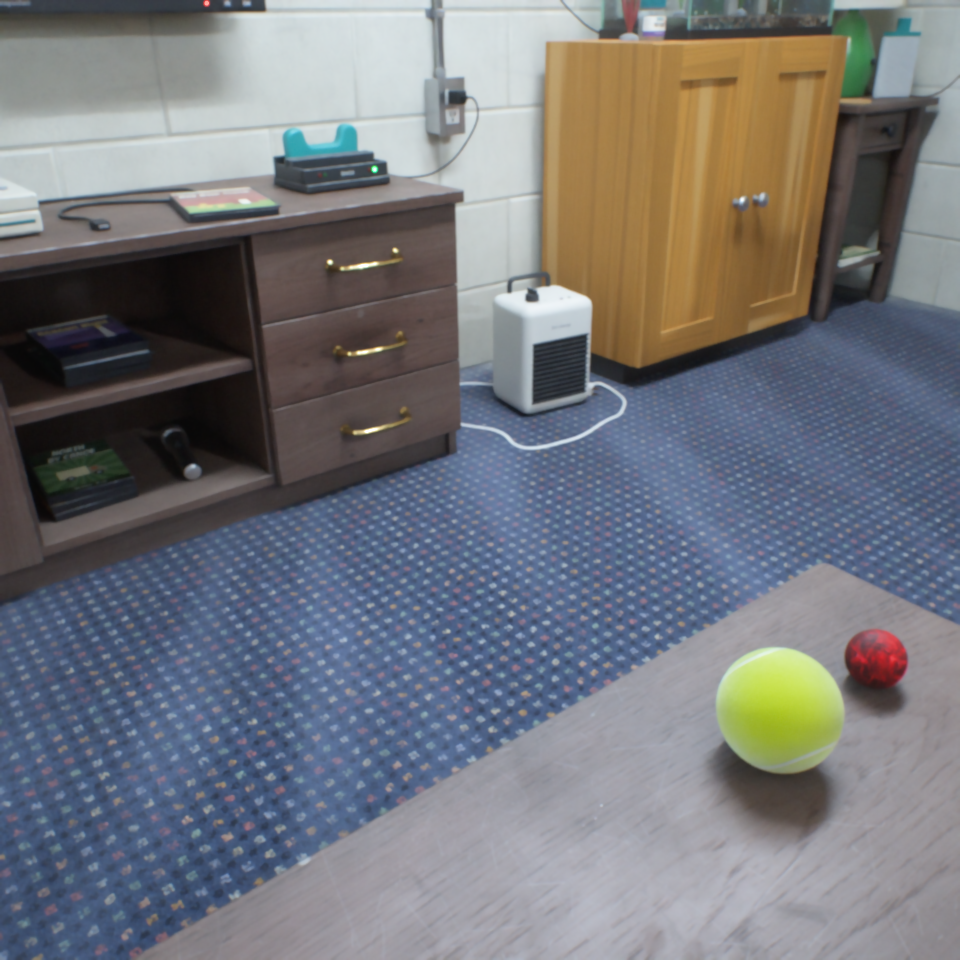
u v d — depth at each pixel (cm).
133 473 160.9
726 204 209.8
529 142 216.4
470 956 40.3
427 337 167.7
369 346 160.5
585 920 41.8
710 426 195.0
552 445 187.1
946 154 257.5
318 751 109.7
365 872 44.3
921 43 254.3
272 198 153.9
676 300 212.0
